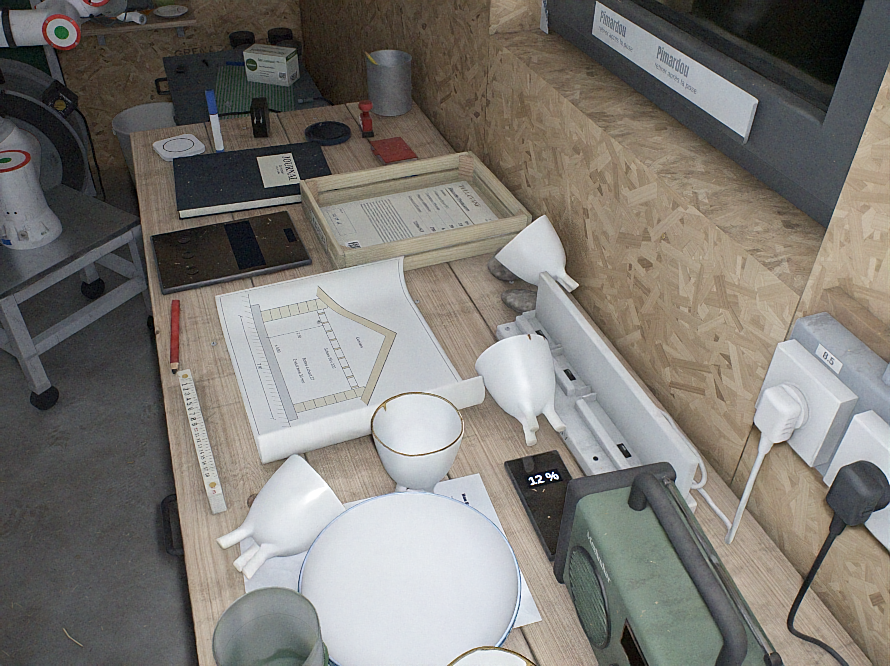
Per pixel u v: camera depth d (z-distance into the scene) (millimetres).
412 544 875
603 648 750
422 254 1320
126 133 2799
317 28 2796
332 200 1483
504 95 1388
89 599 1676
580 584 793
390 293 1269
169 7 2756
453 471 990
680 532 674
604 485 773
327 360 1149
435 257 1333
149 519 1839
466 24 1485
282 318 1216
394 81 1753
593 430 1005
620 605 698
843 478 652
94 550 1770
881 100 660
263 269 1307
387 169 1488
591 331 1043
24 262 1962
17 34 1741
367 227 1409
